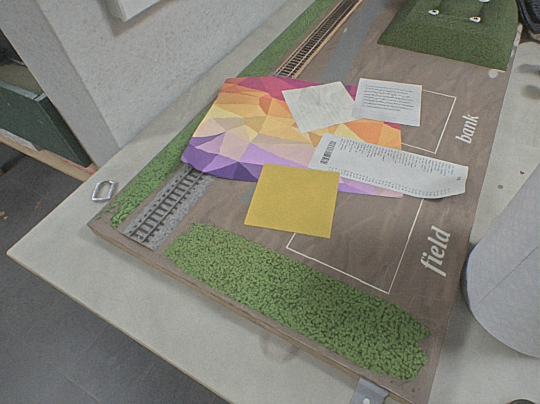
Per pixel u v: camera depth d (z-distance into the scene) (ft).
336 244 1.240
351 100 1.726
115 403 3.372
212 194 1.410
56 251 1.376
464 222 1.266
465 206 1.309
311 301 1.115
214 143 1.548
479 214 1.377
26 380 3.545
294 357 1.090
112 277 1.293
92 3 1.374
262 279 1.171
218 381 1.060
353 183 1.403
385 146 1.521
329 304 1.106
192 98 1.942
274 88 1.781
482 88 1.738
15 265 4.375
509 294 0.954
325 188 1.393
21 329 3.870
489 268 1.015
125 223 1.344
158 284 1.267
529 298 0.898
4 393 3.483
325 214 1.319
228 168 1.476
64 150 2.045
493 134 1.535
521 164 1.524
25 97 1.750
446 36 1.908
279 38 2.139
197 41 1.973
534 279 0.858
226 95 1.793
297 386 1.040
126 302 1.231
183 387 3.426
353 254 1.212
